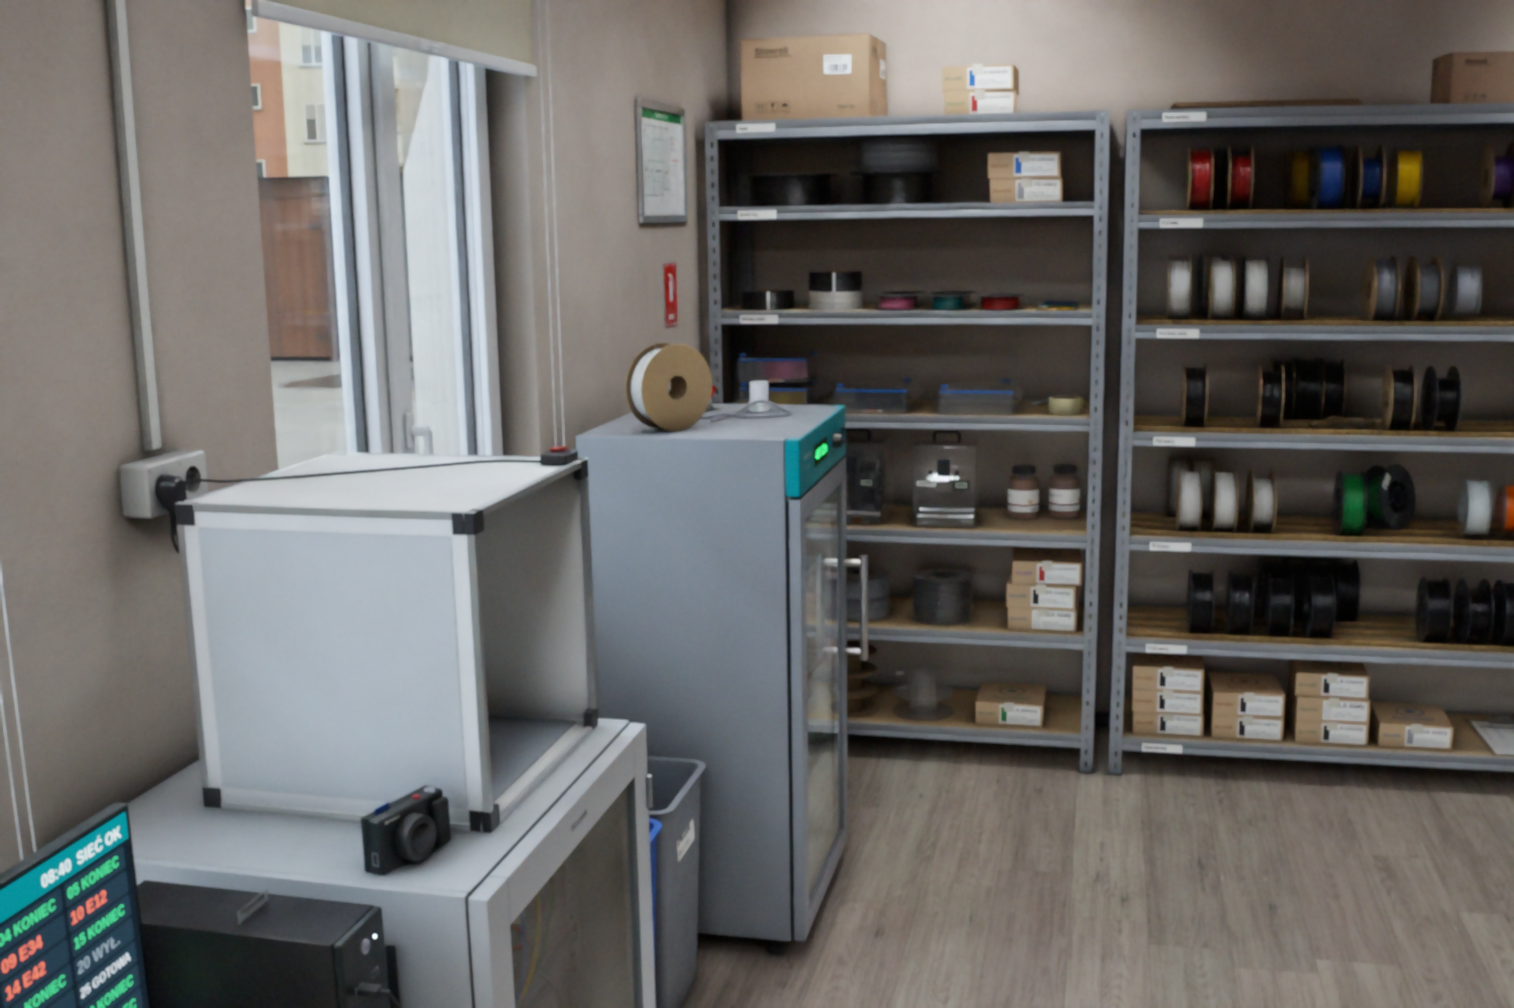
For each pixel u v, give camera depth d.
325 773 1.851
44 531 1.776
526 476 1.979
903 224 4.896
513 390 3.359
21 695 1.743
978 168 4.807
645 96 4.061
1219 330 4.305
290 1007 1.540
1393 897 3.749
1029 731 4.684
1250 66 4.559
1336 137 4.541
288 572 1.809
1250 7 4.527
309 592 1.807
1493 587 4.444
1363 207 4.561
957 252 4.873
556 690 2.195
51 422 1.783
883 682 5.211
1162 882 3.874
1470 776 4.534
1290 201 4.427
